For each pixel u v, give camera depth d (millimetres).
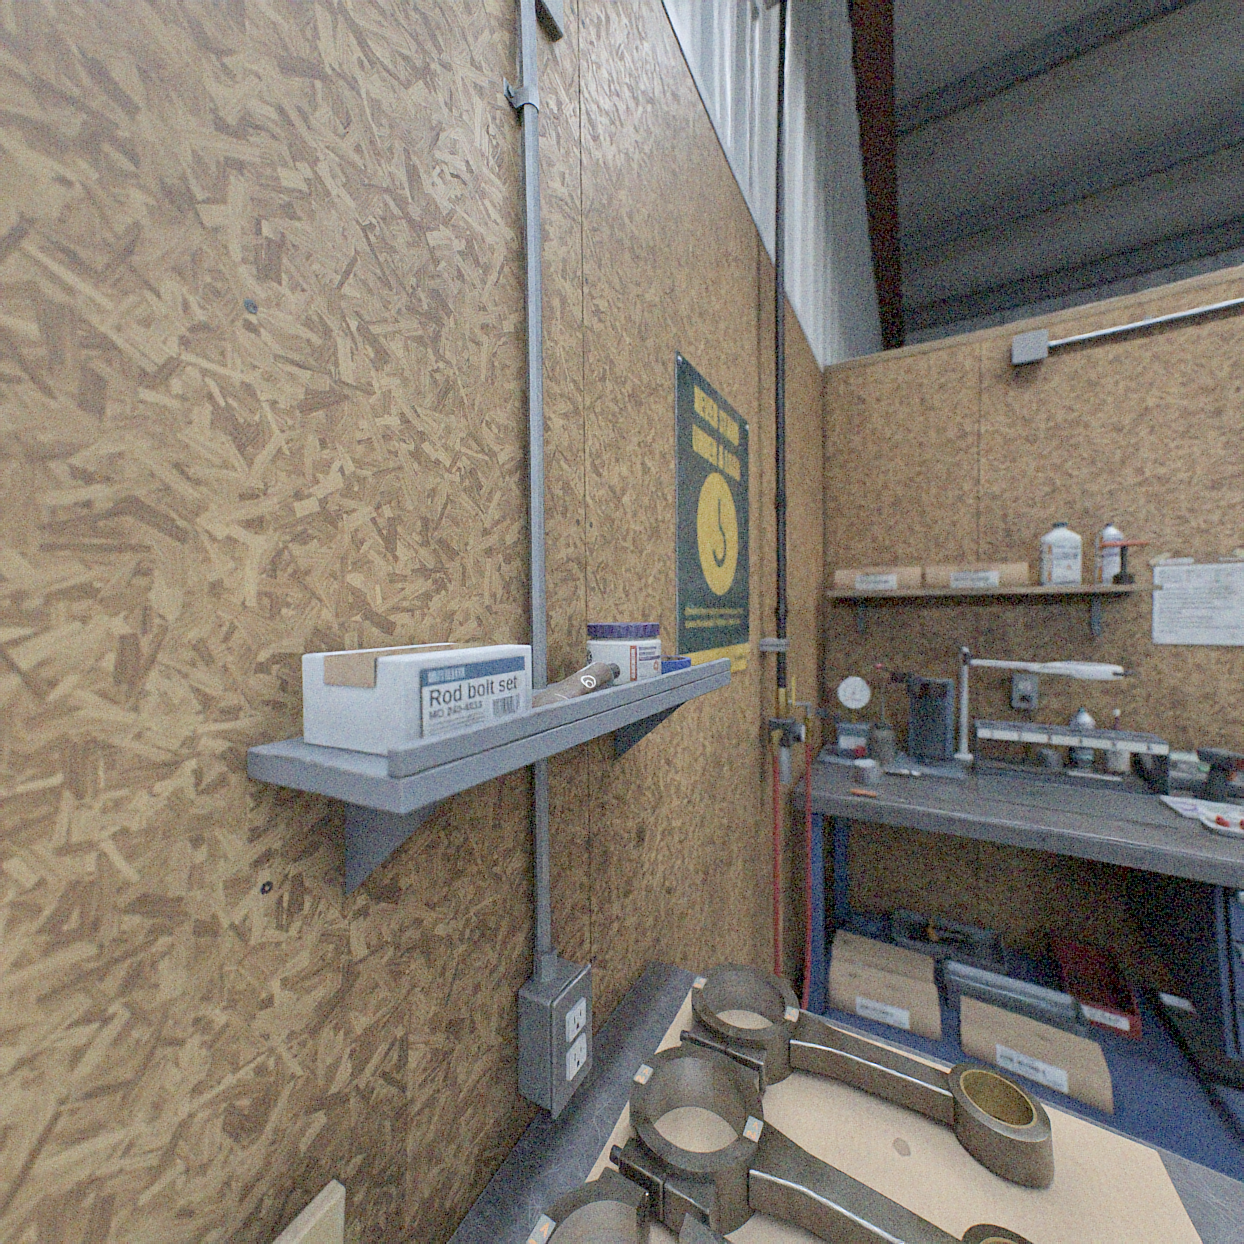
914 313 5823
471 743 340
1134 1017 1687
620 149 811
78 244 303
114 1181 322
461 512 537
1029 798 1623
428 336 500
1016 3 3287
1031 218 4646
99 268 309
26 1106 292
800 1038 679
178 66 345
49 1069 297
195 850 344
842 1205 504
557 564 676
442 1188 521
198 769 345
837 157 2718
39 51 297
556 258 672
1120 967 1811
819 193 2327
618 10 805
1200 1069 1609
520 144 614
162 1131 338
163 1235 342
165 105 338
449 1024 525
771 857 1605
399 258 474
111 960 313
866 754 1997
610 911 790
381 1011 460
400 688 333
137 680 319
